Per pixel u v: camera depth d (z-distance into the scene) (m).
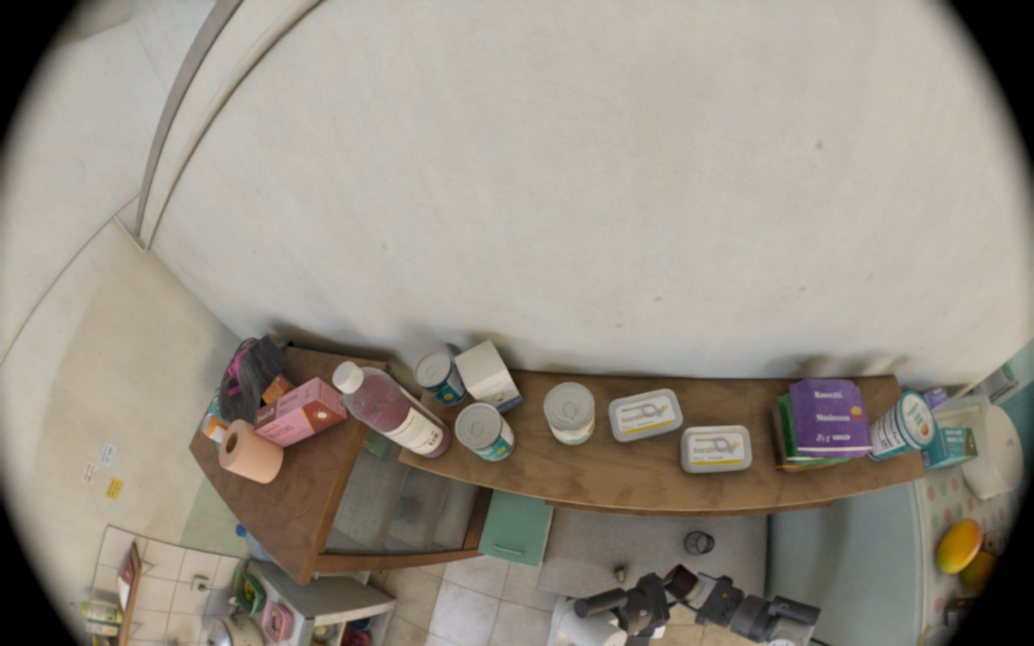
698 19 0.101
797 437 0.248
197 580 0.520
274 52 0.147
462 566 1.391
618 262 0.289
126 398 0.483
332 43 0.148
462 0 0.123
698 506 0.300
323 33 0.139
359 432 0.461
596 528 0.812
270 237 0.377
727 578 0.360
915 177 0.086
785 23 0.076
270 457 0.411
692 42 0.115
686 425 0.379
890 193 0.112
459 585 1.311
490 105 0.190
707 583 0.575
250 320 0.759
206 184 0.294
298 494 0.385
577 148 0.206
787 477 0.272
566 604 0.346
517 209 0.267
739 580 0.538
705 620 0.309
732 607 0.292
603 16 0.119
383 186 0.271
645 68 0.141
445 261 0.346
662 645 0.831
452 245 0.322
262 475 0.391
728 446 0.316
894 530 0.168
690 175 0.194
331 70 0.169
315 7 0.119
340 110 0.202
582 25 0.128
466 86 0.179
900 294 0.169
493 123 0.202
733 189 0.189
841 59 0.070
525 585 1.257
